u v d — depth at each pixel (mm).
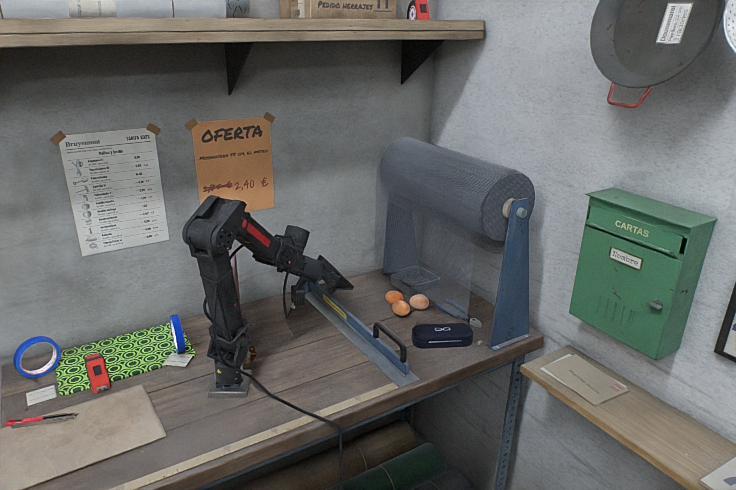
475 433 1861
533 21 1317
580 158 1280
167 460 1034
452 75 1607
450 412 1969
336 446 1849
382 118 1641
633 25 1011
